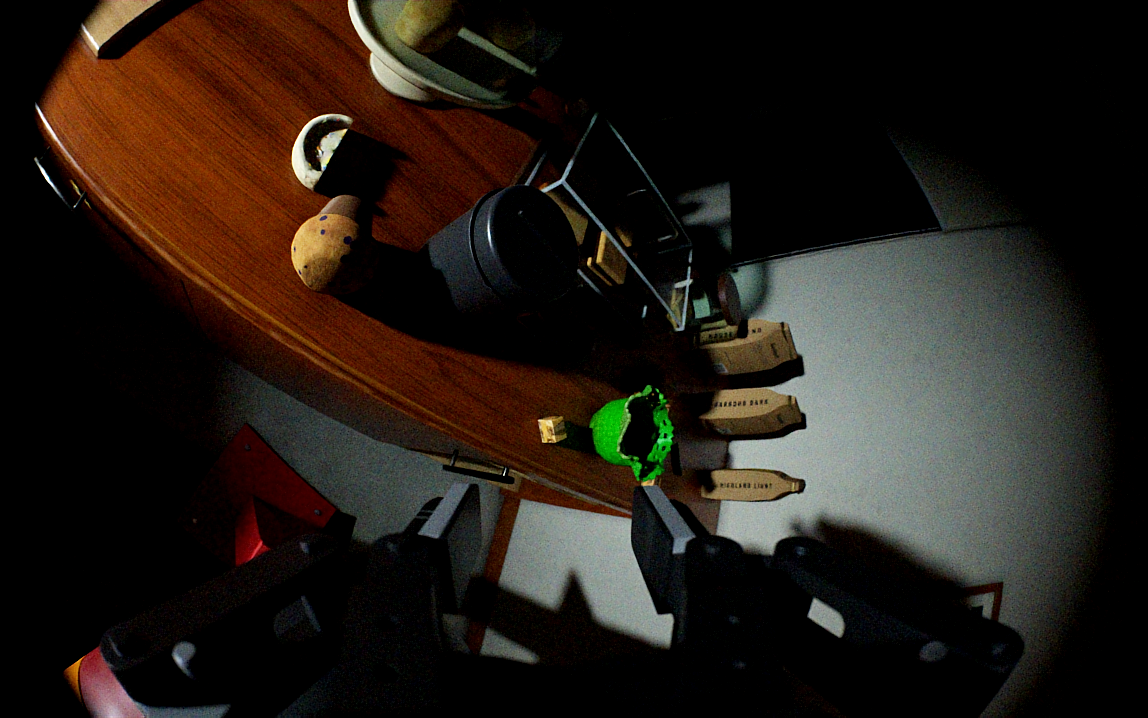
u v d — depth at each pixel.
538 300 0.323
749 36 2.904
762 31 2.814
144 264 0.276
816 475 0.873
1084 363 0.370
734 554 0.065
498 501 1.507
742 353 0.838
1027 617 0.272
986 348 0.659
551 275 0.336
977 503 0.535
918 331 0.835
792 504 0.876
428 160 0.388
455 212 0.417
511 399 0.462
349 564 0.060
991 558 0.441
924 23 1.155
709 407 0.876
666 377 0.691
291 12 0.209
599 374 0.608
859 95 1.349
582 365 0.577
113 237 0.218
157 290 0.374
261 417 0.836
